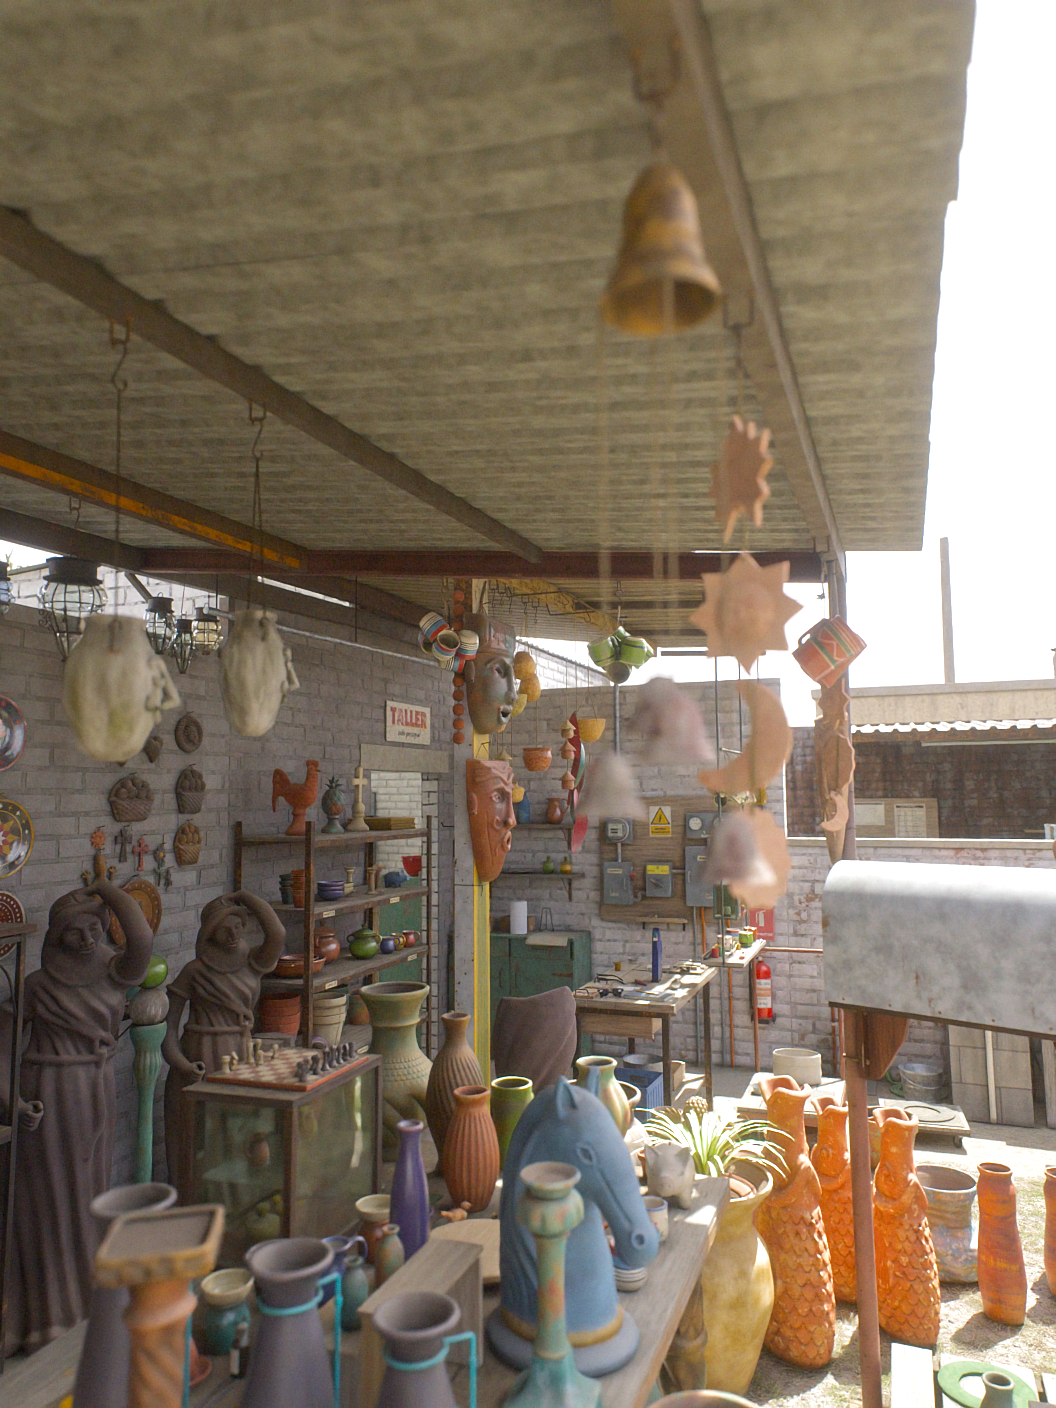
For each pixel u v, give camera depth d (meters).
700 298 0.911
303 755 5.740
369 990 3.167
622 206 1.387
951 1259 3.924
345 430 2.412
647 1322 2.100
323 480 2.968
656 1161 2.655
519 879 7.697
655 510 0.929
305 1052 2.677
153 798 4.549
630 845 7.389
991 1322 3.691
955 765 10.367
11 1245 3.615
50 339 2.037
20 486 3.415
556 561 3.778
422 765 7.131
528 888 7.670
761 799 6.552
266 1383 1.497
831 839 3.242
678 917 7.225
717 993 7.110
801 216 1.346
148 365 2.130
